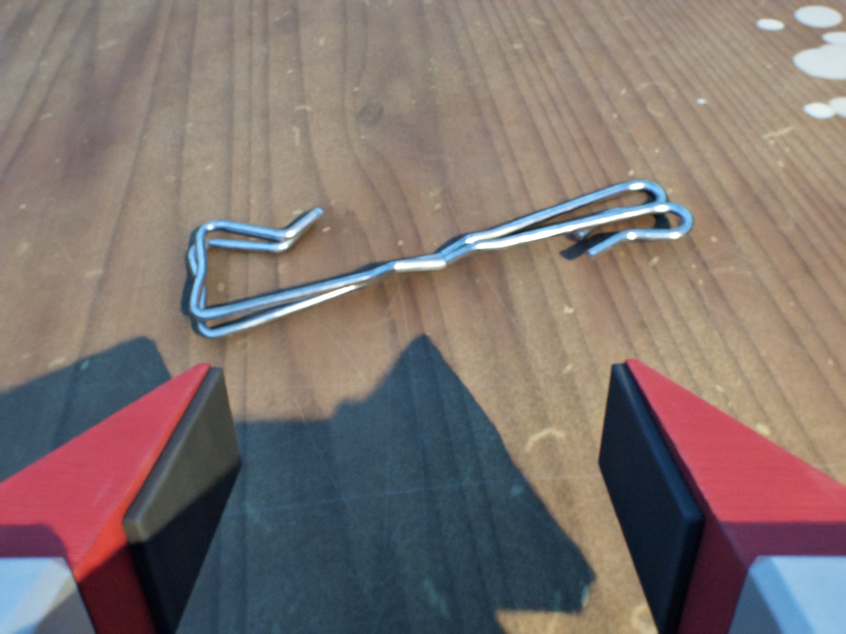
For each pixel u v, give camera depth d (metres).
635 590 0.110
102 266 0.168
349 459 0.129
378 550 0.117
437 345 0.145
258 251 0.166
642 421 0.079
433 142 0.191
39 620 0.052
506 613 0.109
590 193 0.172
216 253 0.168
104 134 0.206
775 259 0.153
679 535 0.067
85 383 0.145
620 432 0.088
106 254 0.171
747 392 0.132
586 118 0.193
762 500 0.065
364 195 0.179
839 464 0.121
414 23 0.236
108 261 0.169
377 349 0.145
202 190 0.185
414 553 0.116
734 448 0.072
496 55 0.218
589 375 0.137
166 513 0.073
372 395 0.138
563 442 0.128
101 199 0.186
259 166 0.190
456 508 0.121
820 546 0.059
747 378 0.134
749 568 0.057
